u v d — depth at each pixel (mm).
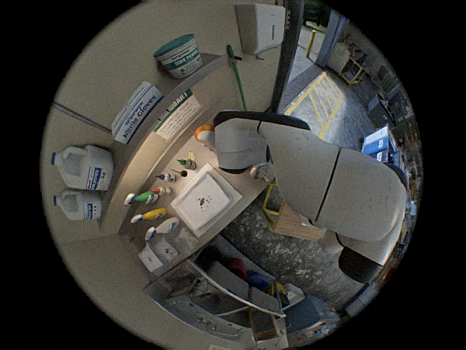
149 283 502
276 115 145
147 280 517
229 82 614
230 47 354
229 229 1448
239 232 1421
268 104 1360
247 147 292
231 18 192
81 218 153
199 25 181
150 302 316
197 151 717
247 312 626
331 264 1026
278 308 486
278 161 141
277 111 1553
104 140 272
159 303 356
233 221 1457
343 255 84
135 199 515
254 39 302
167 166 741
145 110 262
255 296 599
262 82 850
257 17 159
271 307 490
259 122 167
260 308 438
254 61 562
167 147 662
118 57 102
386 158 449
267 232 1362
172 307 392
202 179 637
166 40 177
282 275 1187
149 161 606
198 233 626
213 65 277
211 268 711
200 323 320
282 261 1242
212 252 1235
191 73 282
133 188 612
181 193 680
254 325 370
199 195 620
